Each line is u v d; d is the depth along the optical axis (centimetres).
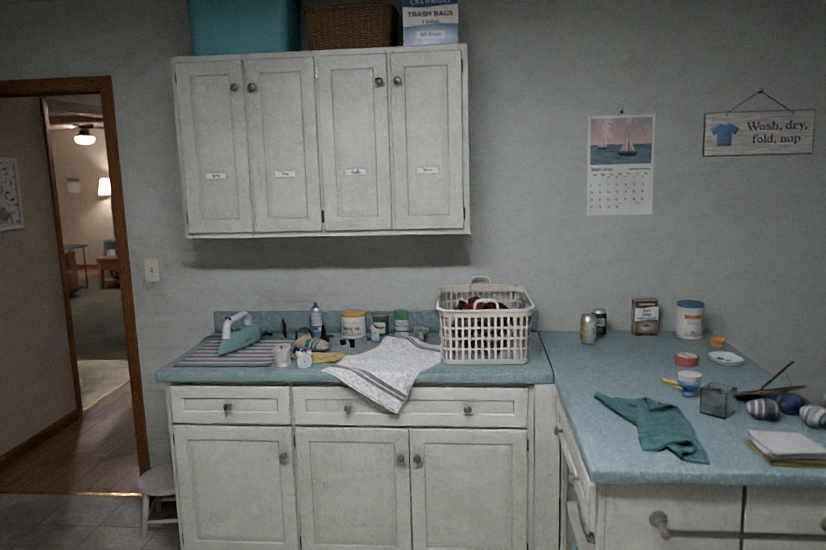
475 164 288.5
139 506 328.4
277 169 265.4
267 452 254.9
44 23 297.1
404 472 250.4
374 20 255.3
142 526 300.0
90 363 576.8
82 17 294.9
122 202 306.4
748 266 284.2
